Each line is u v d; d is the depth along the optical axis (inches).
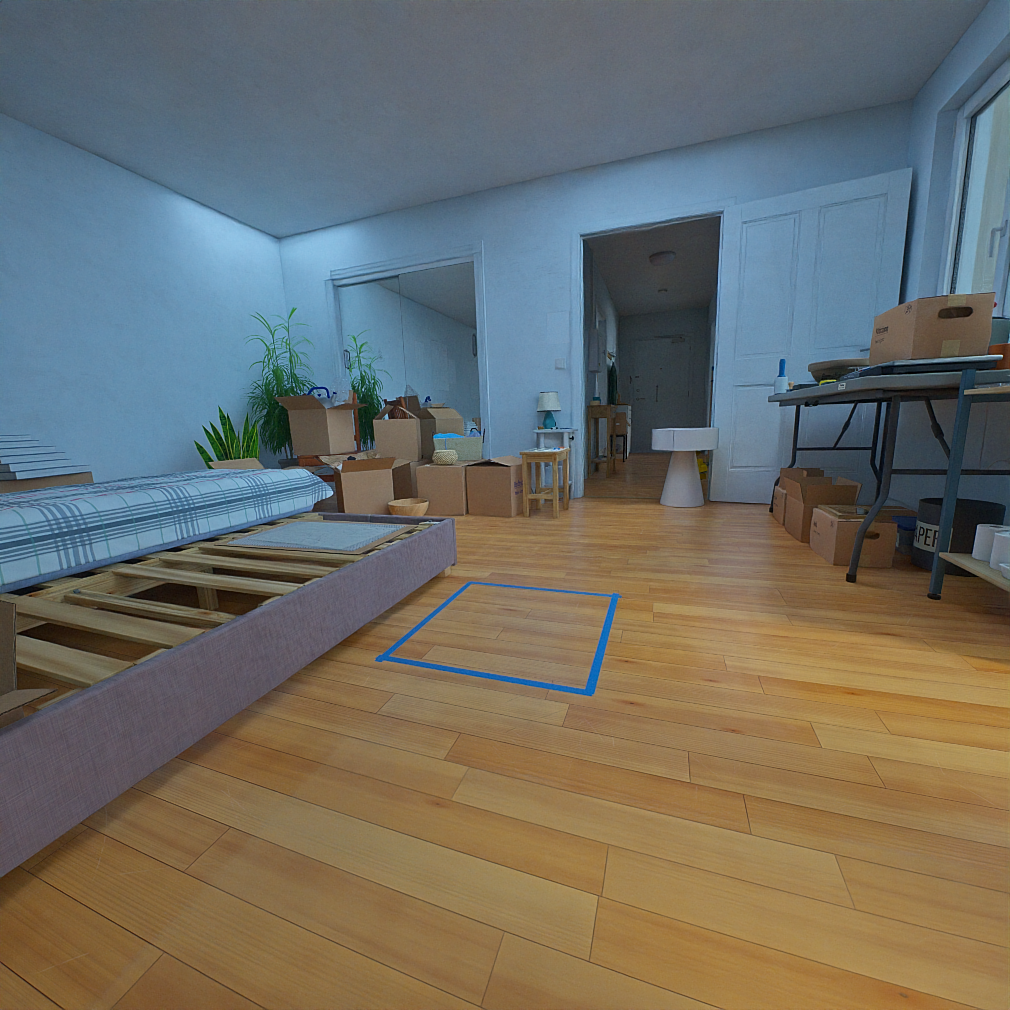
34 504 51.89
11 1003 19.45
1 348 97.68
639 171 124.04
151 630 35.99
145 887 24.74
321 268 164.29
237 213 147.34
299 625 43.57
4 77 85.99
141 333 124.86
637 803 29.39
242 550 59.71
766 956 20.56
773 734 35.23
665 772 31.90
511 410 150.07
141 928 22.61
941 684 40.55
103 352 116.34
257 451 133.10
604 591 66.26
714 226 171.45
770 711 38.00
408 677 45.36
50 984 20.19
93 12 73.79
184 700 32.94
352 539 62.24
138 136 106.35
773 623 54.04
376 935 22.12
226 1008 19.30
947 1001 18.48
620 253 197.11
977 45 80.00
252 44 82.29
